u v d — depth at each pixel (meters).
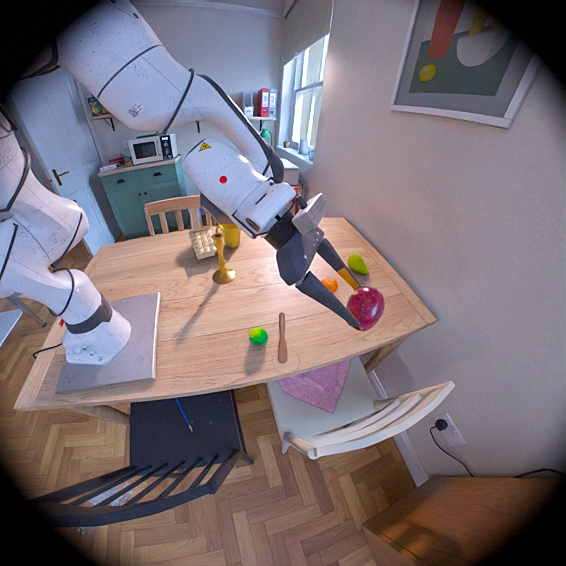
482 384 0.479
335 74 0.884
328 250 0.359
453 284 0.584
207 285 0.675
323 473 0.792
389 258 0.894
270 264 0.783
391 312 0.653
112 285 0.626
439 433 0.636
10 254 0.181
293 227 0.290
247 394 1.086
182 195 2.089
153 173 1.724
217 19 1.134
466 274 0.530
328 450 0.277
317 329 0.585
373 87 0.680
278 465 0.814
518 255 0.365
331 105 1.019
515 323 0.386
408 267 0.787
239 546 0.527
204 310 0.597
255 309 0.620
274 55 1.504
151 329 0.503
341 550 0.530
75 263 1.745
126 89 0.138
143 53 0.128
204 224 2.470
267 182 0.270
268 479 0.758
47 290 0.249
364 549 0.528
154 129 0.200
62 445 0.650
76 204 0.284
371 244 1.006
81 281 0.322
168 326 0.539
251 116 1.771
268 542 0.549
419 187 0.643
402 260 0.815
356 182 1.012
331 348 0.542
